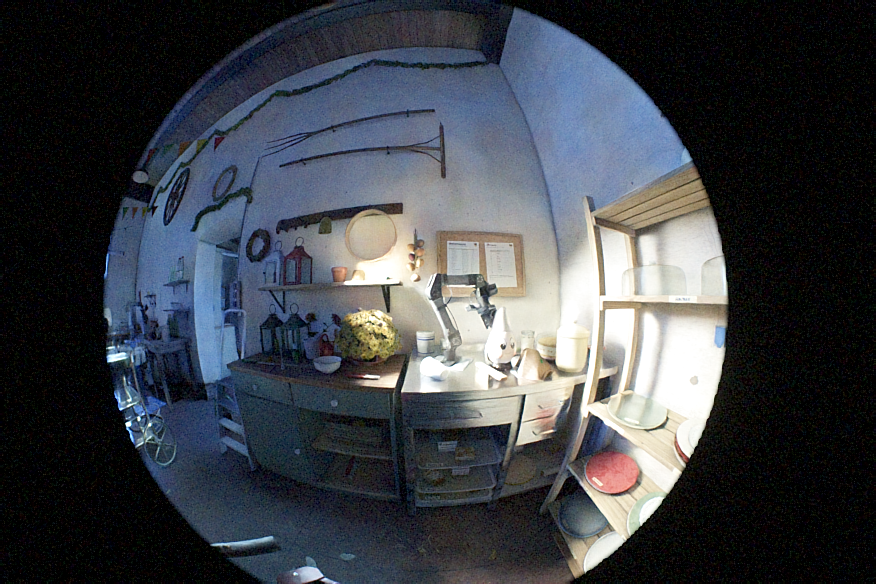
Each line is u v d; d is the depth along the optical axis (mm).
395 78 1304
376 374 969
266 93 1379
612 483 338
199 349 1552
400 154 1330
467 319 1348
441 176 1265
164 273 1536
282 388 856
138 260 1677
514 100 1252
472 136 1298
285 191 1382
